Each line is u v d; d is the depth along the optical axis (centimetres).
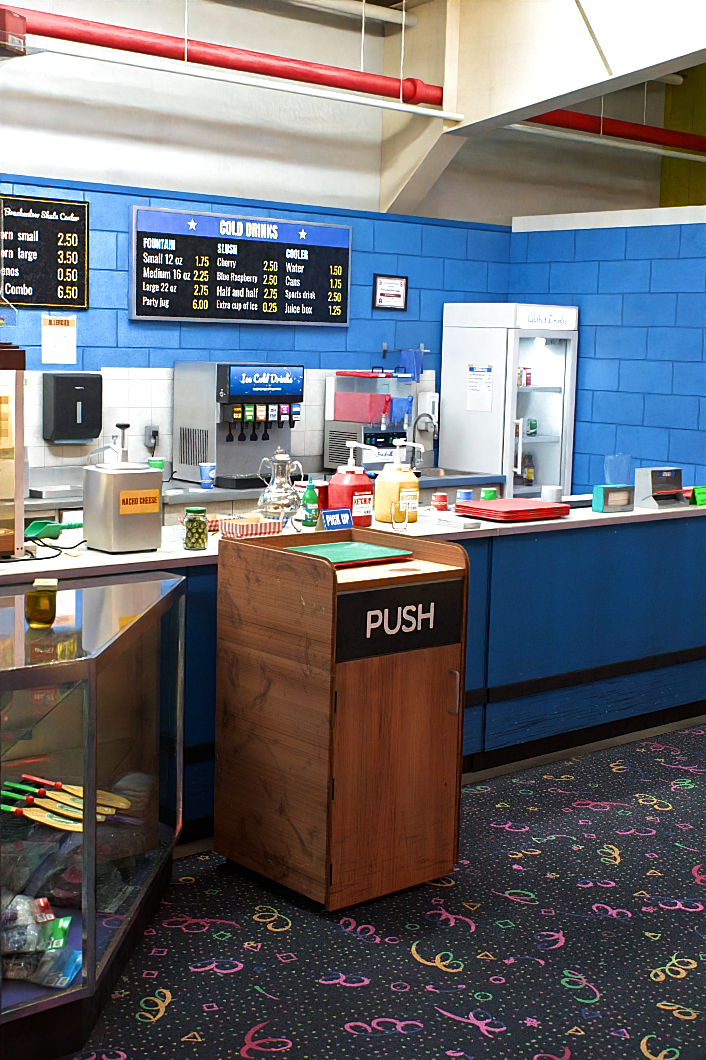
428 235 918.4
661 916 439.1
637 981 393.7
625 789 563.9
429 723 448.9
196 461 788.5
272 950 407.2
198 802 485.0
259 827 449.9
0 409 441.9
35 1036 339.0
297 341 858.8
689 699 662.5
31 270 738.6
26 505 681.8
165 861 431.0
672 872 476.1
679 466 876.4
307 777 430.2
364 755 432.1
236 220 814.5
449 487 868.5
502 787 562.2
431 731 449.9
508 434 894.3
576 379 932.5
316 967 397.0
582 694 611.0
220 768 463.8
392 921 429.8
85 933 342.3
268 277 833.7
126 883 409.7
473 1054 350.9
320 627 421.2
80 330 762.6
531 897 451.3
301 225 845.2
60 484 762.6
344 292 872.3
